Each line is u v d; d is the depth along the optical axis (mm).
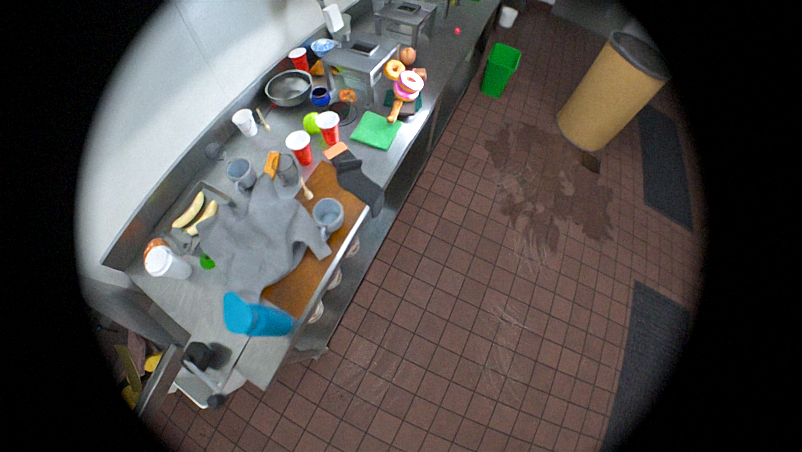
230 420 1266
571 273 1690
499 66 2043
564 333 1524
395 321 1547
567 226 1838
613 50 1477
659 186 2035
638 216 1901
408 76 940
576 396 1362
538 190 1957
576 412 1321
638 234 1830
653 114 2486
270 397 1339
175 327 1066
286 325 640
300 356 958
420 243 1753
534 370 1435
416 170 1676
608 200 1951
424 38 1259
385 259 1702
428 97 1061
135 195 694
